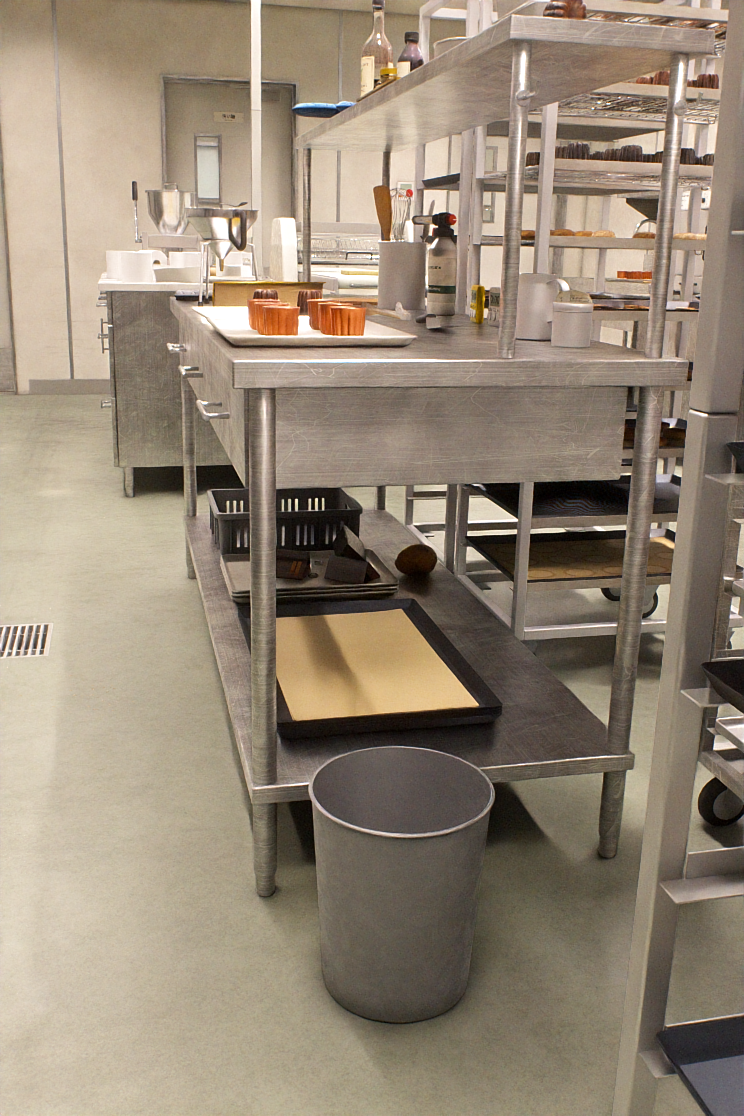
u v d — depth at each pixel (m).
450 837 1.346
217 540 2.855
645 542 1.674
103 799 1.990
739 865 0.806
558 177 2.546
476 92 1.890
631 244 2.310
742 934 1.633
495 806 1.997
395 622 2.304
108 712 2.359
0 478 4.644
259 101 5.539
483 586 2.889
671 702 0.758
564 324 1.729
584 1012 1.458
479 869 1.424
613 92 2.210
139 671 2.588
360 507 2.901
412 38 2.410
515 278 1.512
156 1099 1.291
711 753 1.902
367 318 2.334
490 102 2.014
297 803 1.992
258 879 1.699
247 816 1.943
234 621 2.357
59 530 3.831
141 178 6.969
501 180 2.757
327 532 3.091
